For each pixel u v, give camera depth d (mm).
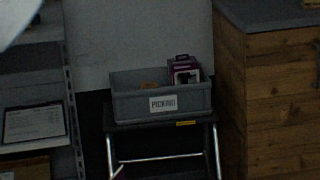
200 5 2385
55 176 2514
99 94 2449
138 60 2424
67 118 2213
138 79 2337
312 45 2031
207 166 2379
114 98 2126
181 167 2640
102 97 2456
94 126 2497
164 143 2582
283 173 2203
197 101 2181
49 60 2327
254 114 2092
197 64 2211
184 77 2227
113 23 2351
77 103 2447
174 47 2430
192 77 2292
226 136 2424
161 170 2628
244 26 1954
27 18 369
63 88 2378
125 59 2413
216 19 2340
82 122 2481
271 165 2181
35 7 370
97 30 2350
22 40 1838
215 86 2507
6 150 2043
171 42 2420
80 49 2366
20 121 2208
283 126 2130
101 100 2460
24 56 2304
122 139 2541
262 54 2014
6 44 376
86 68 2399
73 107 2443
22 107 2315
